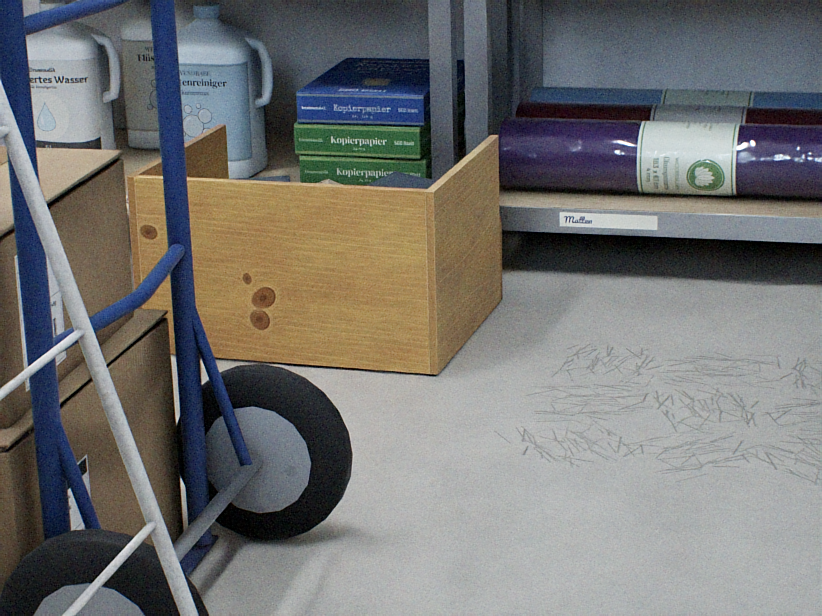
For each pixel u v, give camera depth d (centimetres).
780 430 253.6
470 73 309.6
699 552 219.7
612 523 227.6
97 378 161.7
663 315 299.1
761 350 282.9
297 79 366.1
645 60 349.5
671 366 277.5
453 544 223.3
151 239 282.2
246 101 331.4
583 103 331.9
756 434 252.5
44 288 178.1
